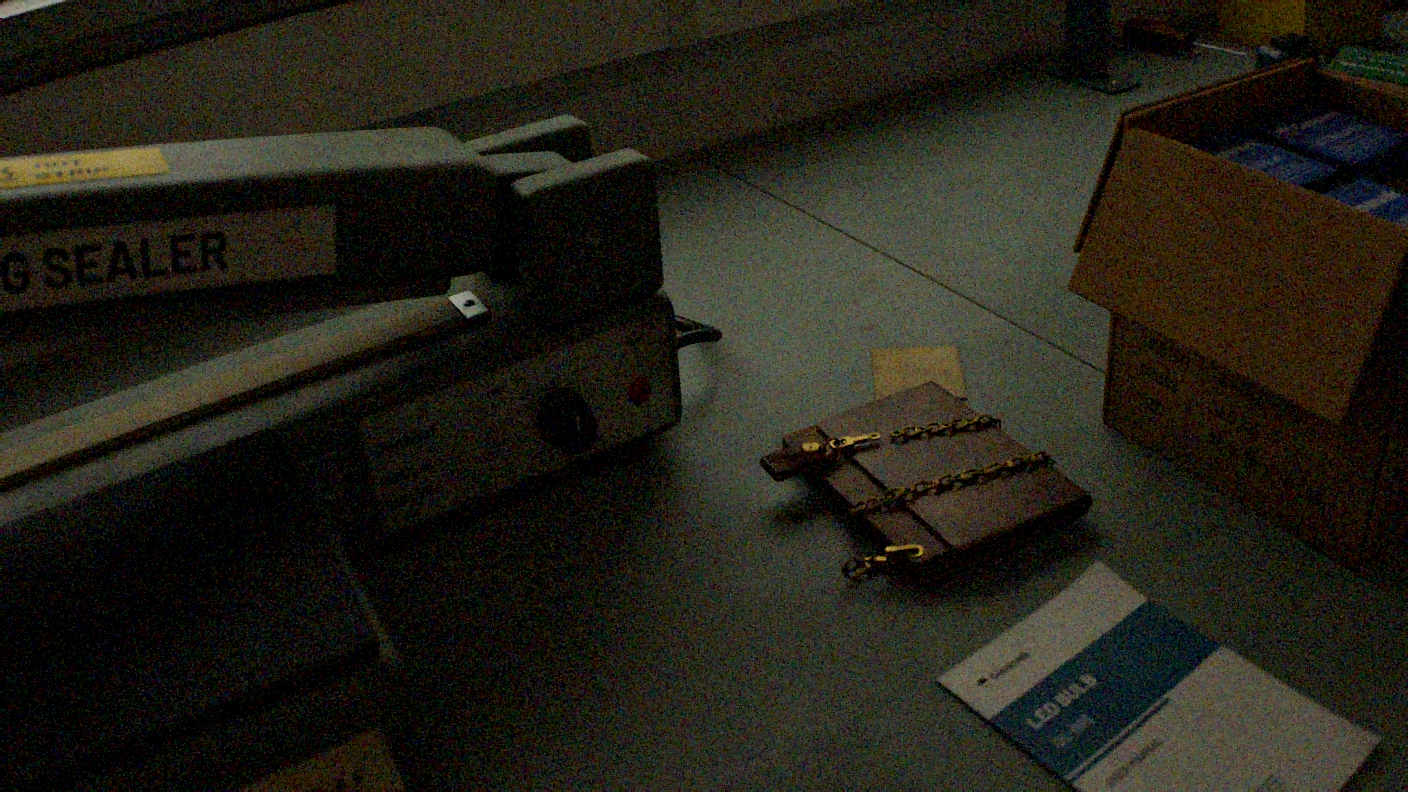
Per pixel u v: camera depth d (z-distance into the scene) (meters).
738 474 0.568
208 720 0.334
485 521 0.552
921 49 1.078
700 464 0.578
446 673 0.466
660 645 0.471
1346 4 1.092
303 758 0.349
